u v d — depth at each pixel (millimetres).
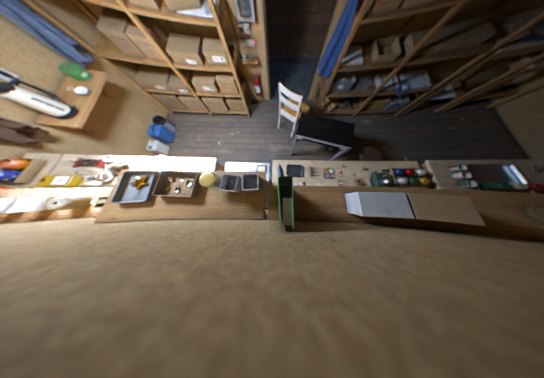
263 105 2682
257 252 195
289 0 2248
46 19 1557
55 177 1250
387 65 1688
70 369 81
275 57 2957
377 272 157
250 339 80
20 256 256
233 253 191
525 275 213
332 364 73
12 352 97
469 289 153
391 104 2312
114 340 89
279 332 84
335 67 1662
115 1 1341
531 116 2294
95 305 118
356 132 2471
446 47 1647
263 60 1989
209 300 107
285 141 2427
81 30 1728
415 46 1627
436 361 83
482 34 1617
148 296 118
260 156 2338
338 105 2515
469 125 2467
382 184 1236
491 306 134
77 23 1715
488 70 2377
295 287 121
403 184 1306
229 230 335
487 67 2329
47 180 1253
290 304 103
